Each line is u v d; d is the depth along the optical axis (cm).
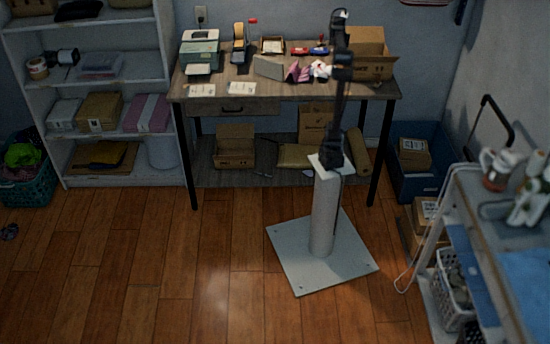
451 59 271.4
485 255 153.3
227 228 266.2
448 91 288.8
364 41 233.6
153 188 291.0
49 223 267.5
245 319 221.5
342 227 264.6
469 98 259.6
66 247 253.9
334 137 196.1
